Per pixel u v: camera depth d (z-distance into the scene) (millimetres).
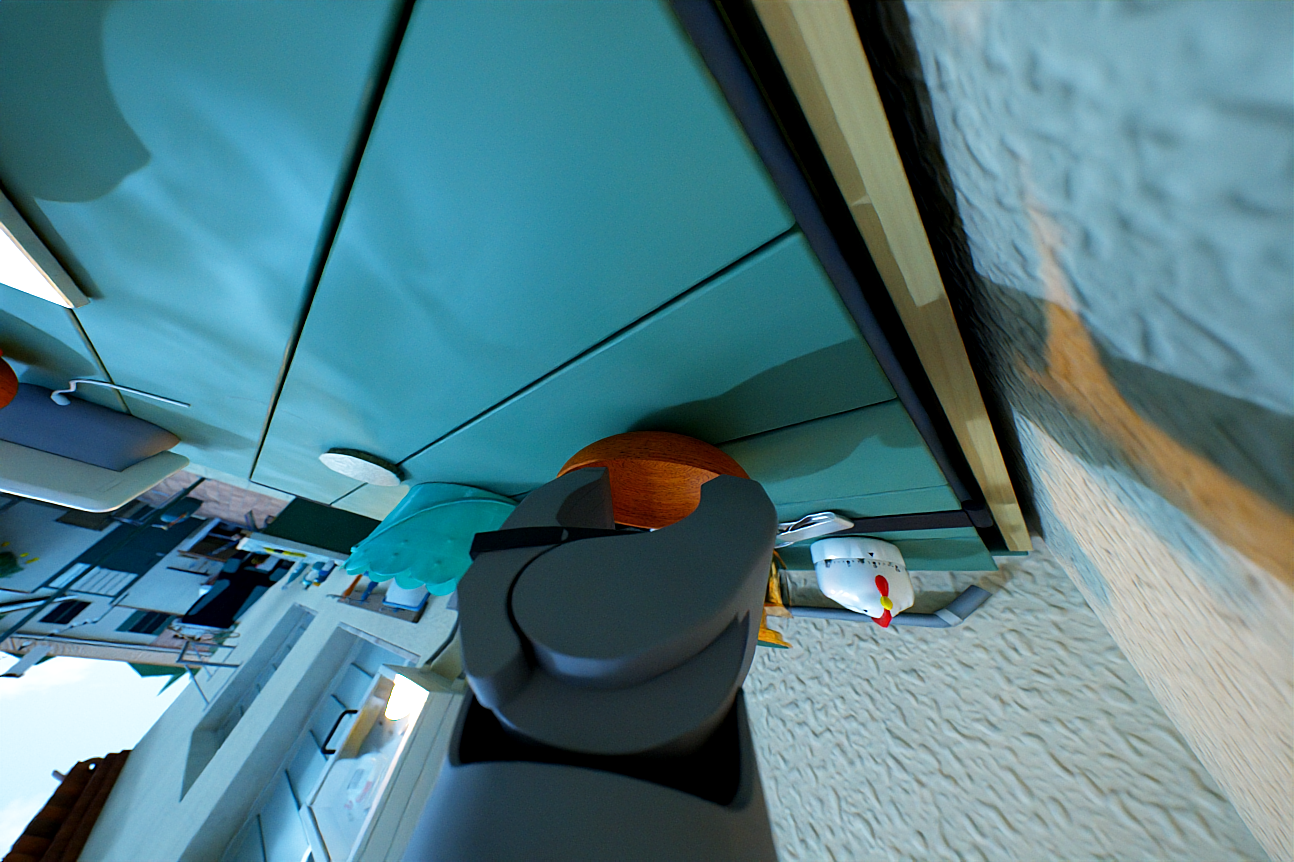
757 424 205
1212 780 234
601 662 66
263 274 170
